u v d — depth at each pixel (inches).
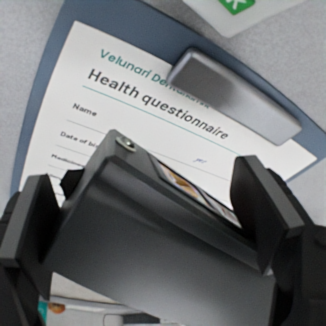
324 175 9.05
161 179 2.78
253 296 3.21
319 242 2.03
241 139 7.11
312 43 4.66
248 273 3.05
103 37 4.59
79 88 5.58
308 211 11.75
